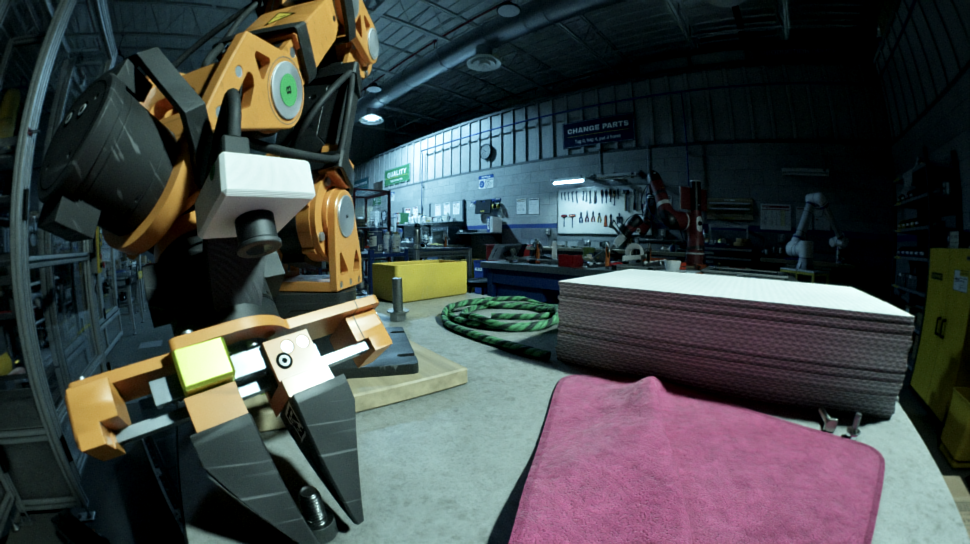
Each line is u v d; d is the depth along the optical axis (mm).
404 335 360
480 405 256
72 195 61
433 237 7552
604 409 234
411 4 5533
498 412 244
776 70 3072
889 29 1289
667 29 5743
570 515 125
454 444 201
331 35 223
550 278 2250
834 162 2755
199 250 120
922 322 1237
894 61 1461
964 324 660
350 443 129
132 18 3147
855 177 2572
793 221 3275
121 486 778
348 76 264
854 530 69
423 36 6787
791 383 202
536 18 4330
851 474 103
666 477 138
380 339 184
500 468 176
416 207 8524
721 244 3530
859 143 2444
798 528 88
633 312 298
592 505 131
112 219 84
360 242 3336
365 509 137
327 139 265
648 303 289
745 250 3292
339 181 279
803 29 4036
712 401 230
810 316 191
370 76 8675
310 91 271
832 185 2826
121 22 3054
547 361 353
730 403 222
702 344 256
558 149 5696
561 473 156
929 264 1139
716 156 3907
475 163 7087
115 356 2086
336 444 125
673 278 378
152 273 109
